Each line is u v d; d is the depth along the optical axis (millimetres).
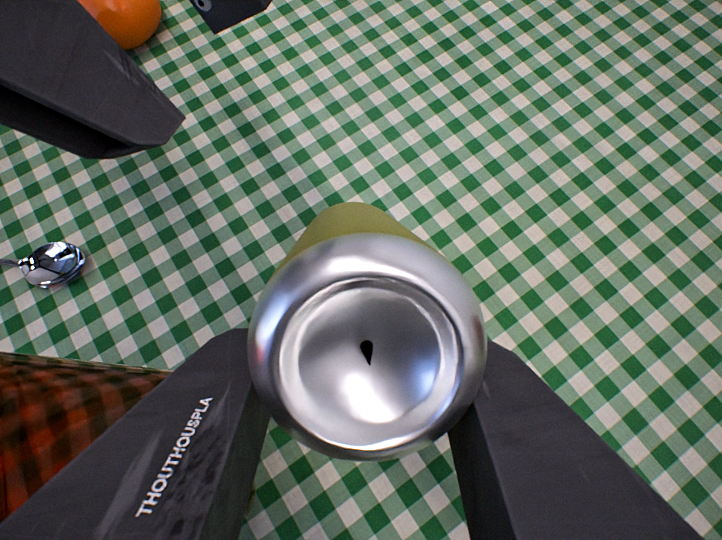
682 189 279
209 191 285
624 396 236
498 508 70
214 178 288
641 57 316
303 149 295
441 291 76
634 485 71
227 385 89
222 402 84
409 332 85
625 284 258
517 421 82
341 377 88
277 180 287
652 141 292
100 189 287
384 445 82
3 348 252
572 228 271
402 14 335
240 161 293
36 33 73
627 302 254
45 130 92
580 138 293
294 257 80
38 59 73
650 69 312
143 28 307
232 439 76
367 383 88
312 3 341
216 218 278
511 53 320
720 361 241
